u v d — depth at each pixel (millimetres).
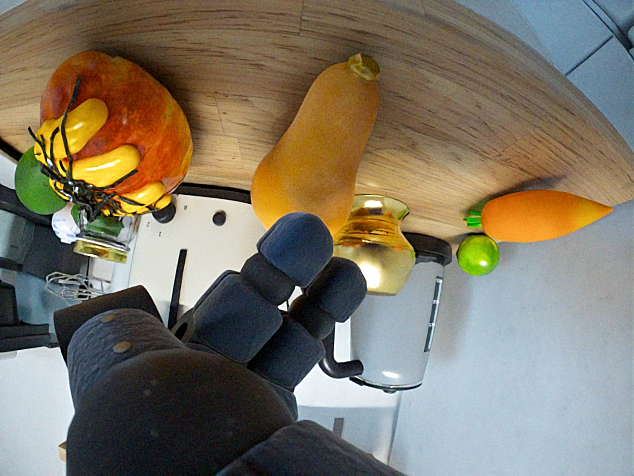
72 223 342
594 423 123
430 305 320
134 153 91
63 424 395
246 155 181
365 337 331
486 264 256
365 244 206
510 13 189
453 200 208
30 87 82
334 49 87
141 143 94
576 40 159
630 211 133
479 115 106
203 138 161
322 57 92
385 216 230
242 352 53
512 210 155
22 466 289
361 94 85
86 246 212
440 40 72
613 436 94
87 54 64
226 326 50
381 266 206
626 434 82
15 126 114
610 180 109
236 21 74
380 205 227
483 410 293
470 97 96
